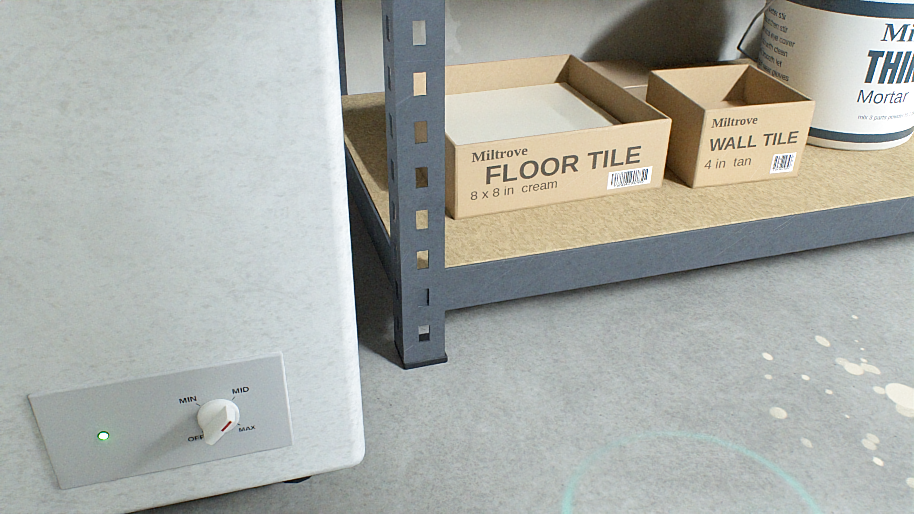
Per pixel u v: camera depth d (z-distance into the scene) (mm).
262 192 454
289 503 597
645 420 678
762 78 887
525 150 753
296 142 445
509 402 696
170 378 494
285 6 407
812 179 851
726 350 760
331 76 434
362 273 872
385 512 591
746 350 761
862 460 639
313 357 521
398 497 604
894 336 781
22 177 410
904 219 832
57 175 415
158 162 428
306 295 496
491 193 764
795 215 783
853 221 810
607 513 592
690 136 817
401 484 615
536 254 715
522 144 748
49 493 513
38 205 420
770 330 788
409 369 733
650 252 751
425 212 779
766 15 936
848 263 898
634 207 792
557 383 718
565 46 1135
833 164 884
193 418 514
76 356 470
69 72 392
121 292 459
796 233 795
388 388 710
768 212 785
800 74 898
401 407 689
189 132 425
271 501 599
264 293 486
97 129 410
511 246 725
